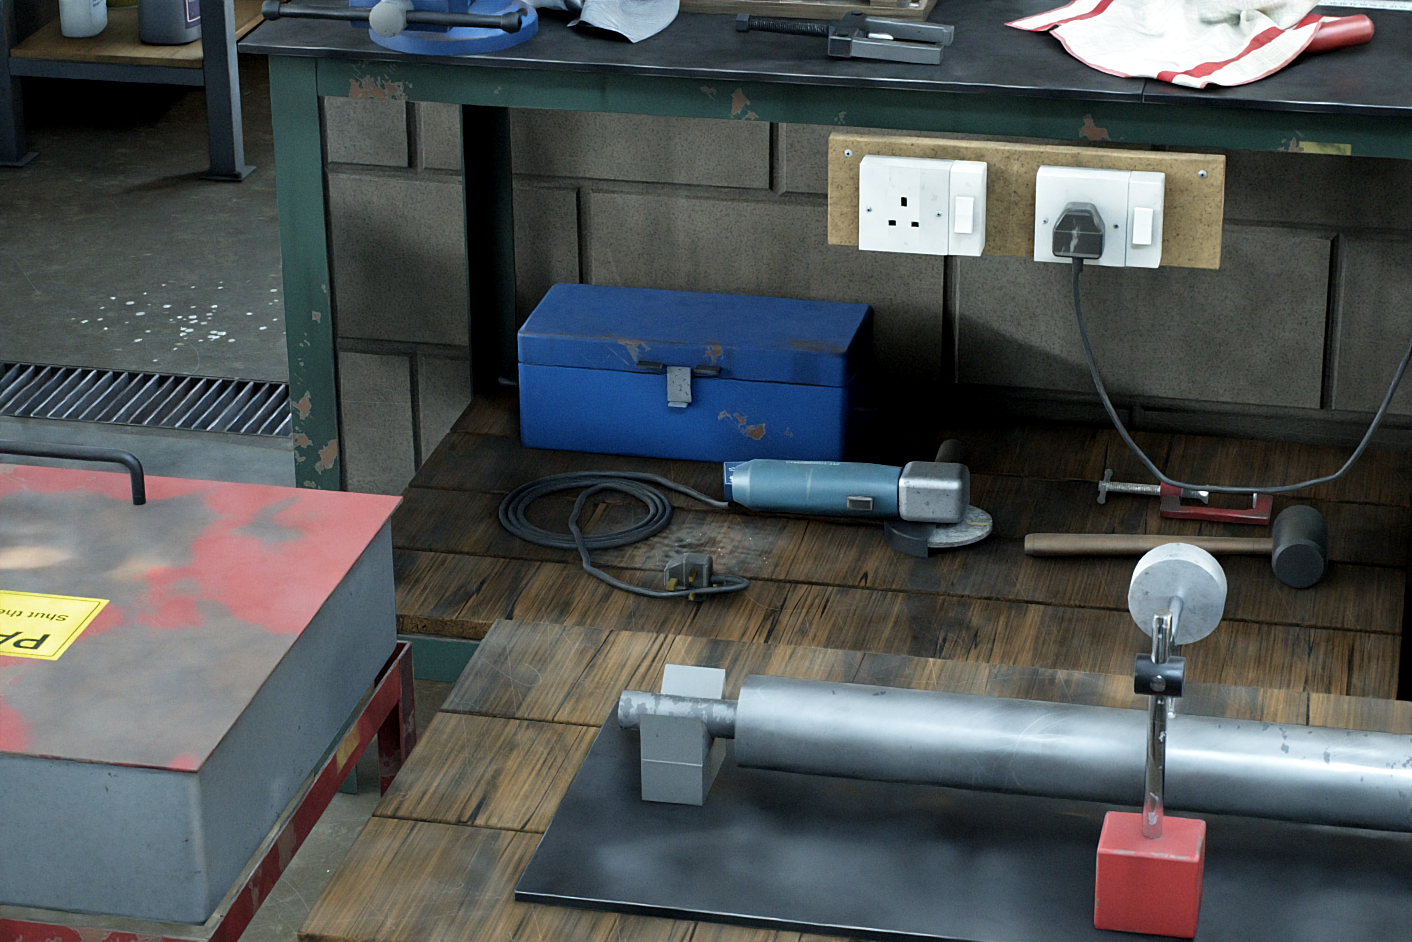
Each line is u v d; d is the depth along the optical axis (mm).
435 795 2164
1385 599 3610
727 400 3929
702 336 3936
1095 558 3714
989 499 3864
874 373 4155
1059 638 3531
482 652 2353
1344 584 3646
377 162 4191
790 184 4081
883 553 3731
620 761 2187
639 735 2220
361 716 2312
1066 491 3883
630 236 4156
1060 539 3702
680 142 4093
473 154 4102
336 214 4232
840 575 3679
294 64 3367
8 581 2244
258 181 5655
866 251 4095
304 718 2205
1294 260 3980
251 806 2115
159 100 6087
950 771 2088
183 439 4624
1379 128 3150
